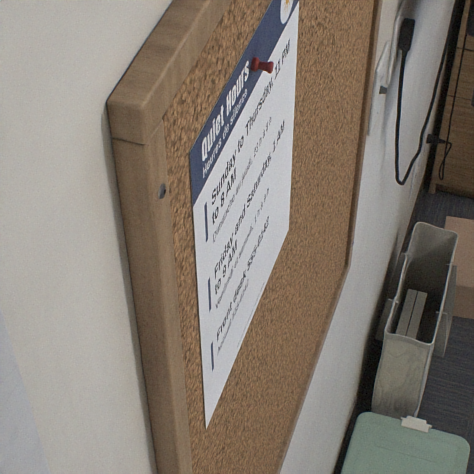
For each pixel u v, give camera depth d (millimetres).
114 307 501
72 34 378
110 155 446
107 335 501
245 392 852
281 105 714
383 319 2322
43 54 358
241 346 786
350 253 1347
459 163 2891
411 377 2269
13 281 379
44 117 371
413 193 2702
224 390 762
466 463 2224
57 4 360
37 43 352
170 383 576
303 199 907
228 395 782
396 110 1685
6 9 325
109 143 441
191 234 564
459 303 2675
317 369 1453
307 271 1039
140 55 445
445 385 2564
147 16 450
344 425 2249
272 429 1064
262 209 735
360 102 1128
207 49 510
